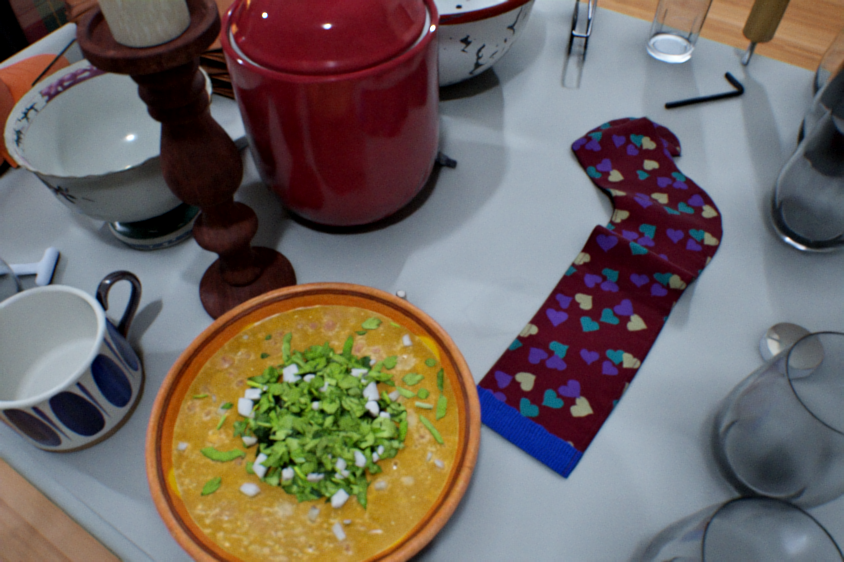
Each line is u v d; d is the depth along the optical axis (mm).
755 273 492
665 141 581
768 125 604
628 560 363
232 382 374
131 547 373
